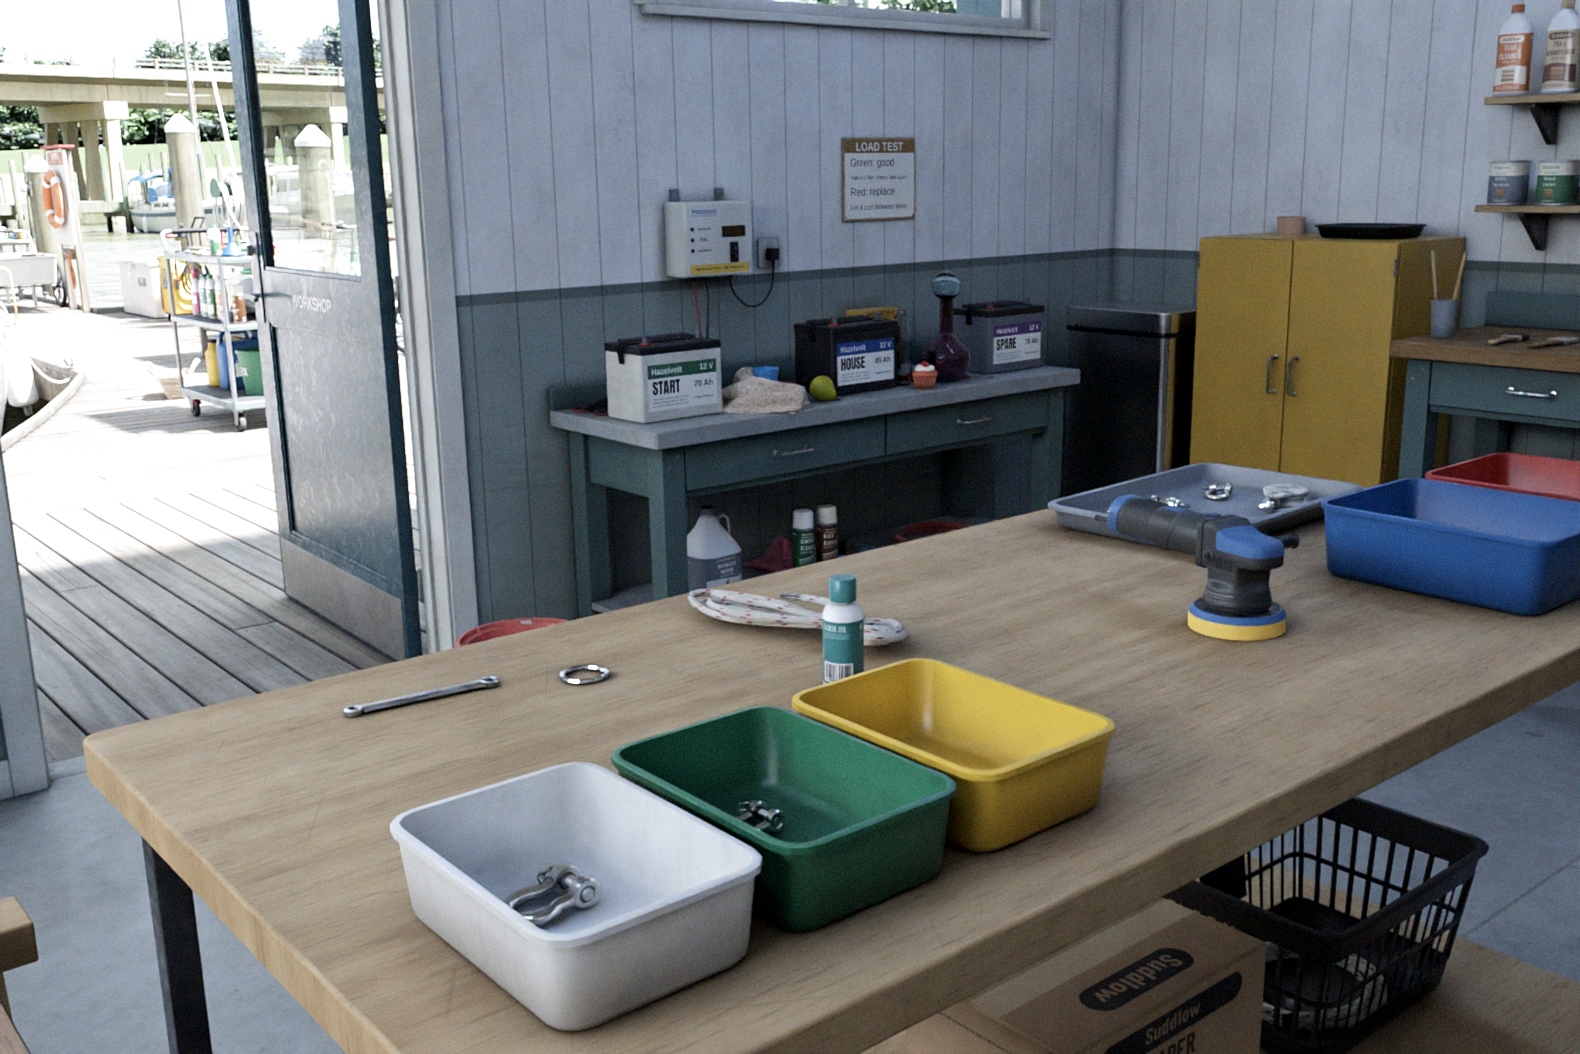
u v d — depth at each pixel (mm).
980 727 1257
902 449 4296
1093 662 1497
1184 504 2111
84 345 12676
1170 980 1598
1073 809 1129
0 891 2899
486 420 3961
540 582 4156
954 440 4430
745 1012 884
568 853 1083
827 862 961
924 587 1775
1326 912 2253
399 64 3688
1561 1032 1993
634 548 4343
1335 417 4489
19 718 3323
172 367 11050
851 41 4545
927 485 5091
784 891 961
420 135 3696
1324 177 4823
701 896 889
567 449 4139
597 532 4119
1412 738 1310
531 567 4128
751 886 924
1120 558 1891
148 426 8401
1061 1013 1540
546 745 1304
